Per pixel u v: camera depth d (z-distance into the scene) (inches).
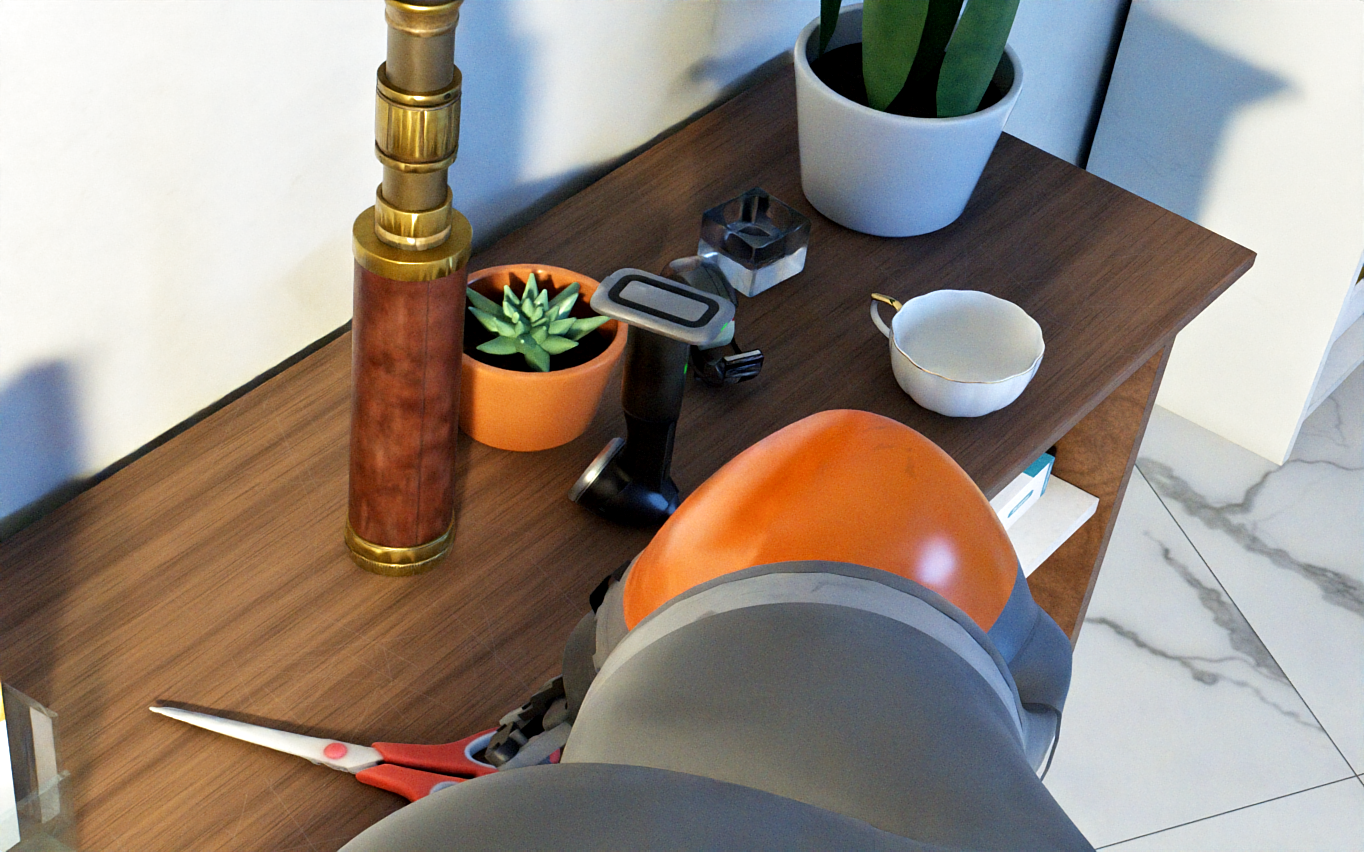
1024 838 26.67
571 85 67.01
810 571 31.70
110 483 57.40
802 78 67.33
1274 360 104.78
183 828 50.94
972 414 64.57
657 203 69.35
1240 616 100.48
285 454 59.26
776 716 28.39
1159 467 106.12
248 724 52.92
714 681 28.96
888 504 36.42
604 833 22.41
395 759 52.93
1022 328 66.01
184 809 51.28
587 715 29.72
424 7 46.93
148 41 51.94
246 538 57.06
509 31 63.13
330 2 56.39
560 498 60.15
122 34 51.17
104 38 50.78
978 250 70.93
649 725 28.73
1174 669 97.49
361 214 51.53
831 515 35.99
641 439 57.94
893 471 36.75
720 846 22.62
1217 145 99.97
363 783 52.73
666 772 23.95
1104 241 72.54
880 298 65.57
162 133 53.84
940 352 66.54
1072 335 69.01
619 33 67.71
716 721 28.47
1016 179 73.86
